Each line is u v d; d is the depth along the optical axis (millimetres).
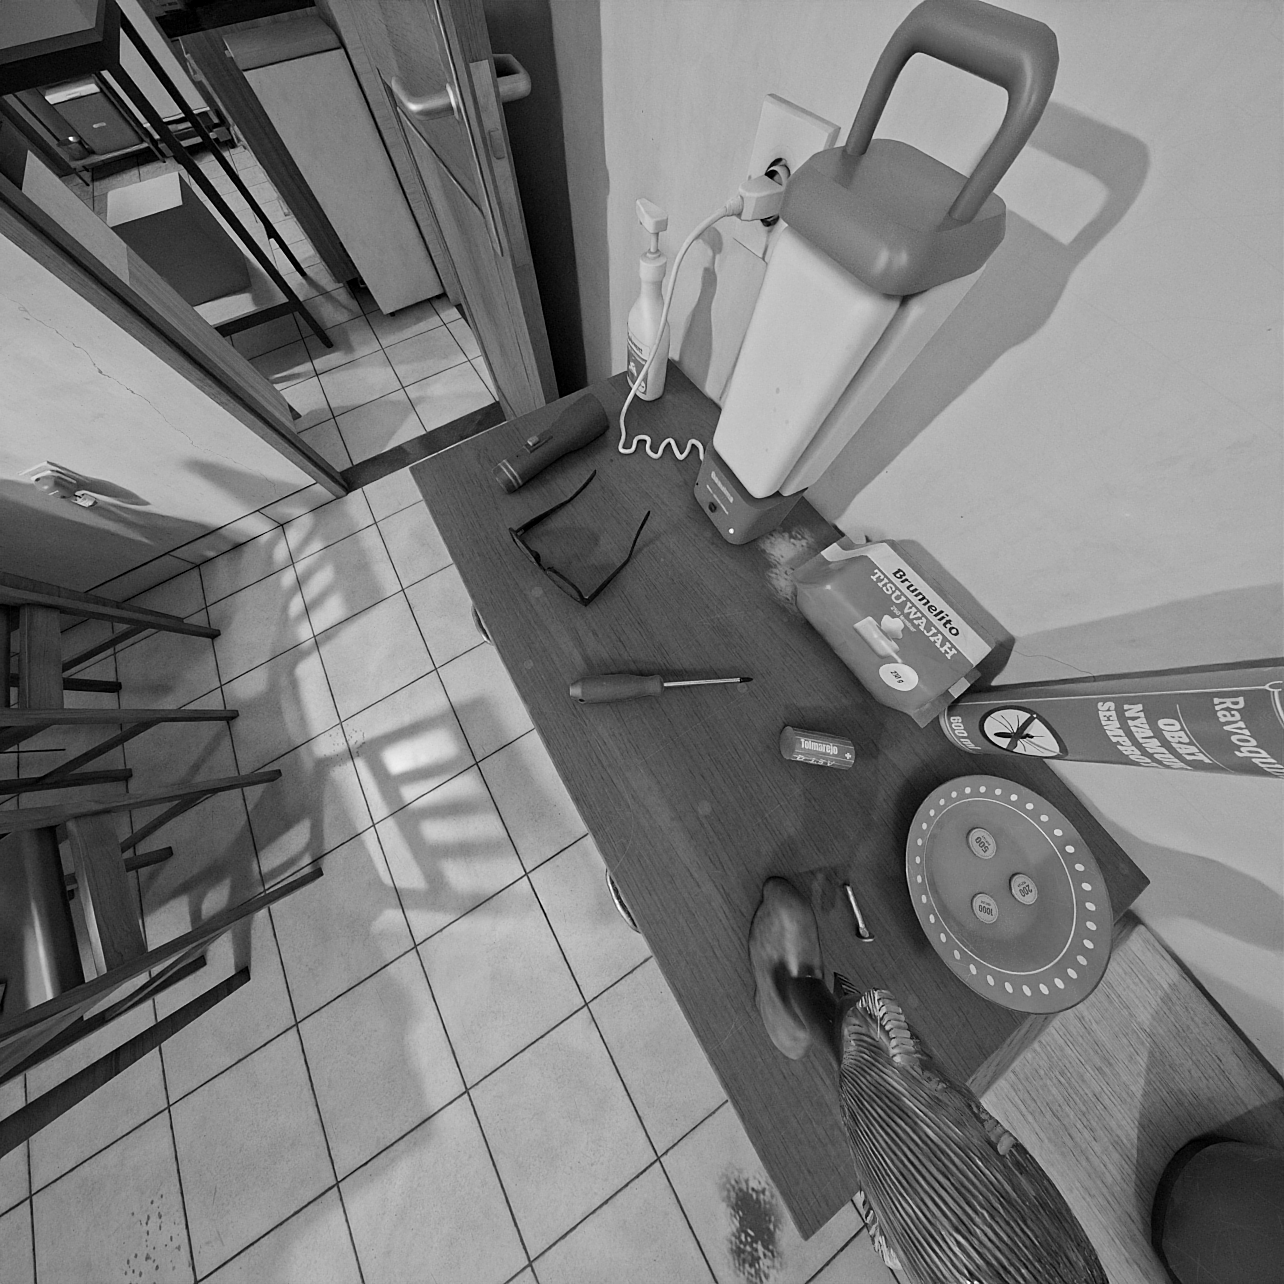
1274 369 142
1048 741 239
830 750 286
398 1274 704
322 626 1211
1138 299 163
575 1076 816
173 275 1384
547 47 394
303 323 1787
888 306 162
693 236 267
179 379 872
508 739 1081
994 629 305
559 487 418
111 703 1128
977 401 237
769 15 221
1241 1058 268
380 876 960
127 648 1193
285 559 1304
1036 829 280
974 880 277
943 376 247
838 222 151
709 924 275
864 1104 137
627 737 323
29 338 695
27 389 747
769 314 207
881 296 159
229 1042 837
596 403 397
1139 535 202
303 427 1532
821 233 159
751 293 344
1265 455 154
